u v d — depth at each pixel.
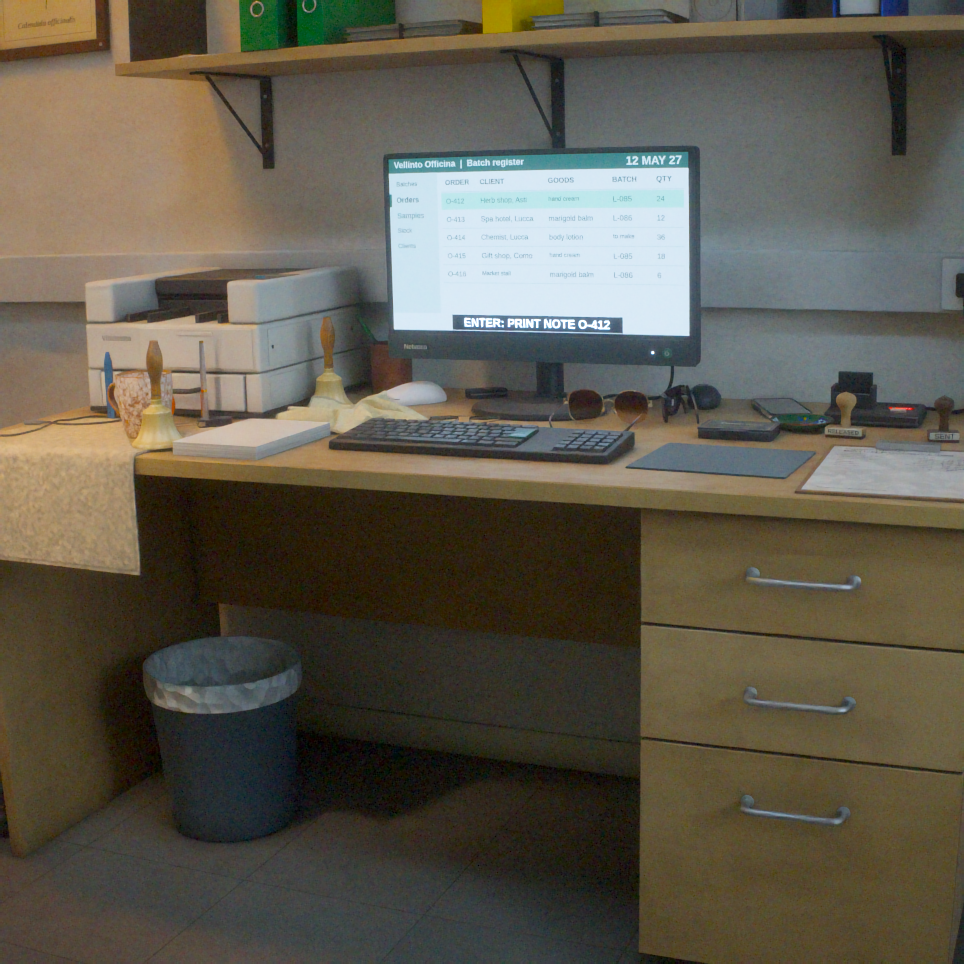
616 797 2.657
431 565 2.695
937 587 1.733
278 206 2.795
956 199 2.320
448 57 2.436
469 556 2.661
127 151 2.901
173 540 2.827
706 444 2.102
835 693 1.809
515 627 2.655
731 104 2.428
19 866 2.405
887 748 1.797
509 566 2.635
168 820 2.590
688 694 1.885
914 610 1.749
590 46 2.278
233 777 2.464
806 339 2.463
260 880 2.360
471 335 2.428
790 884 1.884
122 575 2.676
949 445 2.057
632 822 2.551
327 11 2.372
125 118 2.887
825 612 1.793
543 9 2.379
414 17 2.611
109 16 2.855
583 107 2.527
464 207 2.387
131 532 2.132
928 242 2.352
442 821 2.575
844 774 1.825
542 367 2.437
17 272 3.019
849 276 2.374
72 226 2.989
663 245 2.274
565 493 1.869
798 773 1.849
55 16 2.894
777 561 1.803
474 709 2.855
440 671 2.867
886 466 1.898
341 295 2.631
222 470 2.061
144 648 2.753
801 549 1.789
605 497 1.849
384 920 2.224
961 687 1.746
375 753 2.890
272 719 2.479
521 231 2.358
